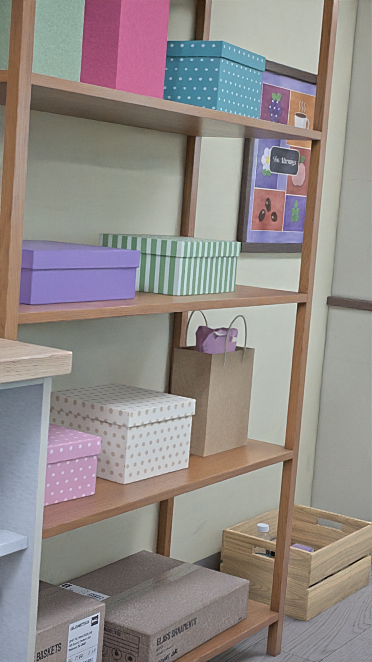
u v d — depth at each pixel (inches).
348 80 140.42
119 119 95.43
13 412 65.82
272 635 109.08
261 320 129.66
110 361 105.88
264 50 122.18
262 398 132.39
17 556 66.32
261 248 125.71
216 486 125.96
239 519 131.56
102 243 95.34
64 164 96.46
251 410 130.50
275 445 108.23
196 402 101.71
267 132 97.73
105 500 84.31
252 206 123.55
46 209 95.25
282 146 127.46
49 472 81.43
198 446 101.56
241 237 121.84
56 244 85.91
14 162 68.79
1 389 66.29
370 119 139.50
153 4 86.18
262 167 124.26
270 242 128.06
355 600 126.72
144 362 110.67
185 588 102.48
